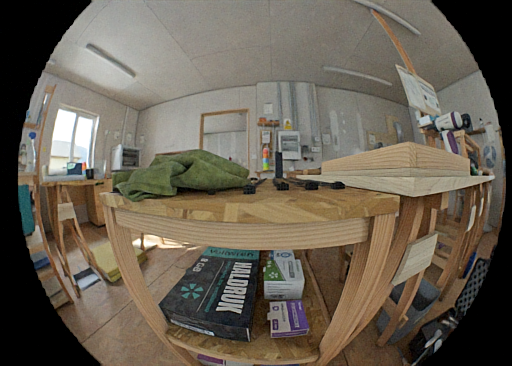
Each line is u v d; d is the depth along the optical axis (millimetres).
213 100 2548
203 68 1825
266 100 2377
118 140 2186
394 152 161
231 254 492
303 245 131
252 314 255
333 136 2407
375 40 922
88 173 591
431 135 486
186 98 2589
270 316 249
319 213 118
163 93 2284
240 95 2507
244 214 123
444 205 130
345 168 336
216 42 1315
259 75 2168
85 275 385
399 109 2239
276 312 261
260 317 268
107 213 144
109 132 1812
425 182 101
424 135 552
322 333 192
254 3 757
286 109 2358
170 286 755
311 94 2314
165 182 140
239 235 135
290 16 927
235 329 188
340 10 681
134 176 123
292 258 515
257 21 1025
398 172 154
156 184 131
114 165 2009
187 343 154
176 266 1026
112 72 1088
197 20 881
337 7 652
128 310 381
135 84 1679
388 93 2025
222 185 209
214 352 150
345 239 127
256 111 2495
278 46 1459
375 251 118
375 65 1403
